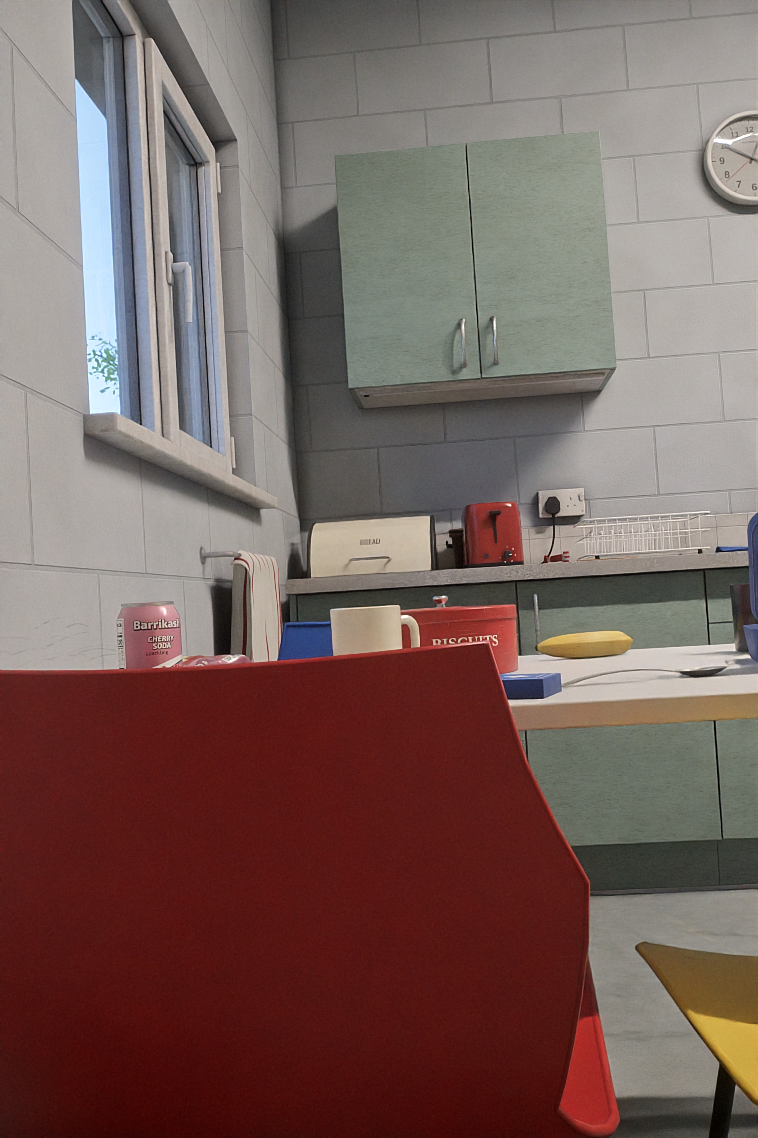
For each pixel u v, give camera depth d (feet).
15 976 2.020
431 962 1.911
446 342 9.952
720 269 10.825
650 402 10.845
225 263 8.921
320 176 11.219
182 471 6.276
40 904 1.984
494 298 9.925
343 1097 1.949
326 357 11.152
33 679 1.925
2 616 3.848
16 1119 2.128
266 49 10.828
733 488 10.746
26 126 4.346
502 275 9.926
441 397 10.738
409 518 10.250
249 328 8.975
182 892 1.921
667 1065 5.733
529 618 8.992
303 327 11.183
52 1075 2.036
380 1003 1.915
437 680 1.870
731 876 8.986
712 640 8.854
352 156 10.086
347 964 1.910
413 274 9.999
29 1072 2.054
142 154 6.895
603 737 8.907
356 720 1.862
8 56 4.198
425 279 9.988
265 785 1.876
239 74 9.228
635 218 10.917
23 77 4.342
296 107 11.266
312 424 11.142
